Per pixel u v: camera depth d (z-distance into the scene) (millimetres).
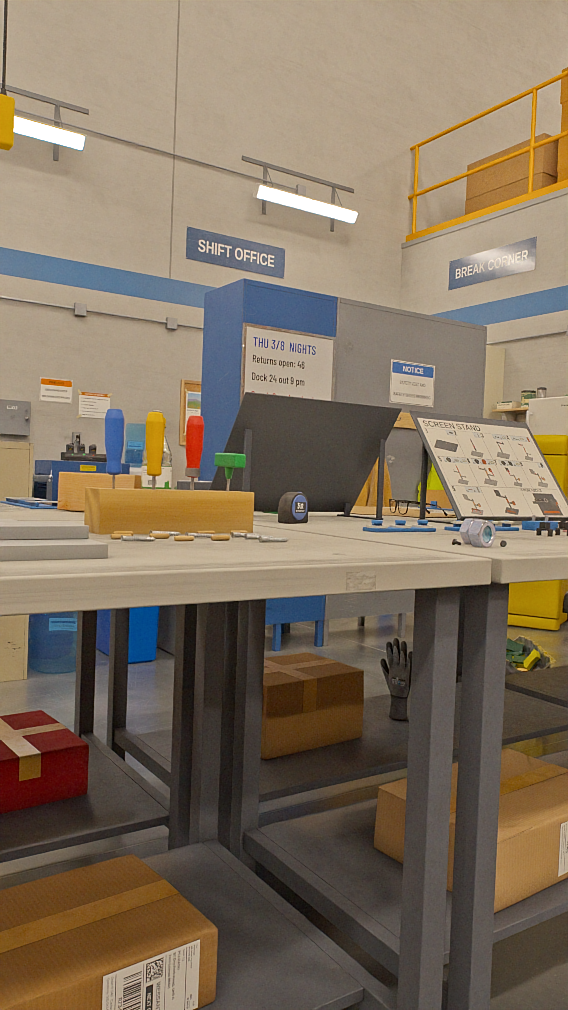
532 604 5200
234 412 4079
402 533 1472
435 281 8202
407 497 4714
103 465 6359
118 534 1116
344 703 2235
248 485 1726
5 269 6337
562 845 1488
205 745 1596
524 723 2479
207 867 1497
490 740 1108
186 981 1081
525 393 6994
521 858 1410
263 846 1591
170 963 1064
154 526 1238
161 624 4167
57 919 1116
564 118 7411
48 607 713
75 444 6671
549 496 2066
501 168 8050
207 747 1599
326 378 4323
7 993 957
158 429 1254
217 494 1298
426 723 1050
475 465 1980
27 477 3463
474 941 1109
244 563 873
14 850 1535
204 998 1103
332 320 4345
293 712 2122
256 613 1650
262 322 4095
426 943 1056
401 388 4643
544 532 1677
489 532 1230
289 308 4184
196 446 1293
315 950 1247
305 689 2143
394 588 944
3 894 1176
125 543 1058
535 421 6154
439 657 1044
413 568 960
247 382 4046
